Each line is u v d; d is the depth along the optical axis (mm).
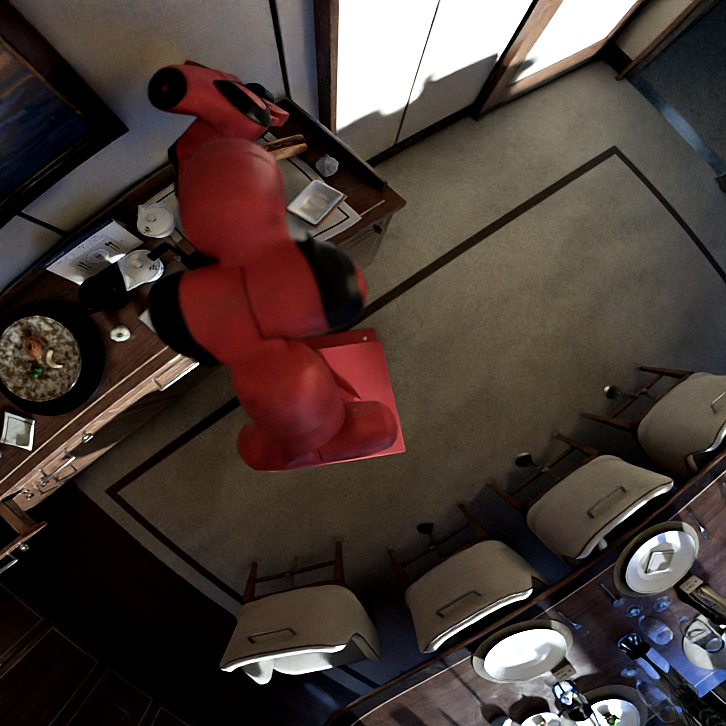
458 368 1903
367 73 1026
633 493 1162
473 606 1143
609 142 1904
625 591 1207
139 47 539
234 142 381
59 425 957
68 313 944
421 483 1915
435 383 1899
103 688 1619
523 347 1917
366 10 748
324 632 1158
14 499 1177
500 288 1899
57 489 1704
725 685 1356
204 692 1904
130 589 1857
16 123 511
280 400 386
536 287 1909
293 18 665
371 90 1139
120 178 847
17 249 808
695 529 1216
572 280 1918
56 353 930
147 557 1856
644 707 1242
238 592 1889
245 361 395
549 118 1881
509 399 1923
